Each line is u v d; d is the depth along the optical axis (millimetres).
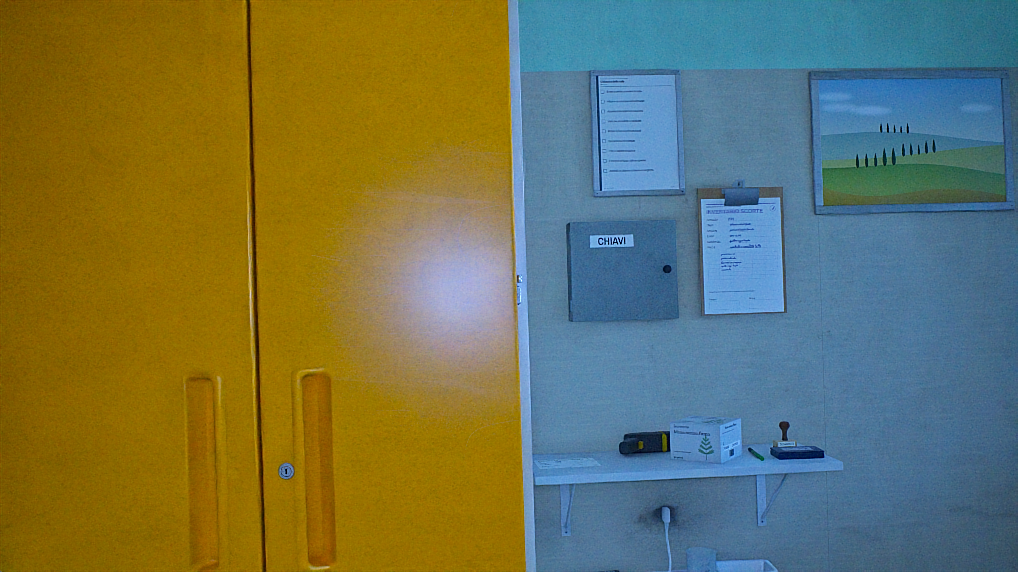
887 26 2315
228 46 1482
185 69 1477
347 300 1491
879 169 2302
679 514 2263
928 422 2309
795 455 2056
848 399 2296
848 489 2293
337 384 1489
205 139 1478
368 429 1491
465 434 1502
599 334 2255
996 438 2321
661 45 2275
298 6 1491
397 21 1501
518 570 1505
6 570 1450
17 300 1455
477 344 1505
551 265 2248
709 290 2242
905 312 2308
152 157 1472
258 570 1477
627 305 2185
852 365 2297
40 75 1462
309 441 1511
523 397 1547
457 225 1505
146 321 1469
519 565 1506
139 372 1467
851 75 2294
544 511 2241
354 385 1490
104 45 1469
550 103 2252
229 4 1483
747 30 2290
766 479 2279
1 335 1453
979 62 2331
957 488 2313
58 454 1457
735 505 2273
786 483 2283
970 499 2315
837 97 2296
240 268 1480
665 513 2231
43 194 1460
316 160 1490
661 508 2260
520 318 1548
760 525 2274
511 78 1551
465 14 1509
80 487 1459
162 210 1473
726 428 2064
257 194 1483
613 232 2185
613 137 2257
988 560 2317
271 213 1484
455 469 1500
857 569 2293
